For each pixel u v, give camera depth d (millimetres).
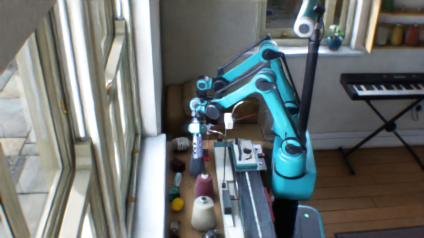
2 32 293
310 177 2227
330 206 3244
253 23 3183
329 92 3559
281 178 2257
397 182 3480
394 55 3418
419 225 3066
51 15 942
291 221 2590
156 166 2115
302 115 2237
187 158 2550
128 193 1874
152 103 2217
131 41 1993
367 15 3214
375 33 3219
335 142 3822
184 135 2861
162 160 2156
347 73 3394
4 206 708
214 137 3245
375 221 3109
